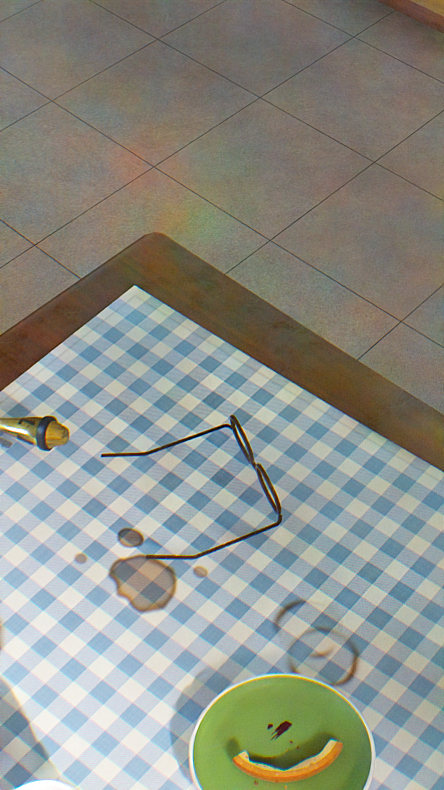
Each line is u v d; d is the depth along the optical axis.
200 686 1.174
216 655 1.202
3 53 3.158
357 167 2.949
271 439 1.414
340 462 1.399
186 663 1.192
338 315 2.597
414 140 3.039
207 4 3.393
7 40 3.200
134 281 1.578
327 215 2.819
